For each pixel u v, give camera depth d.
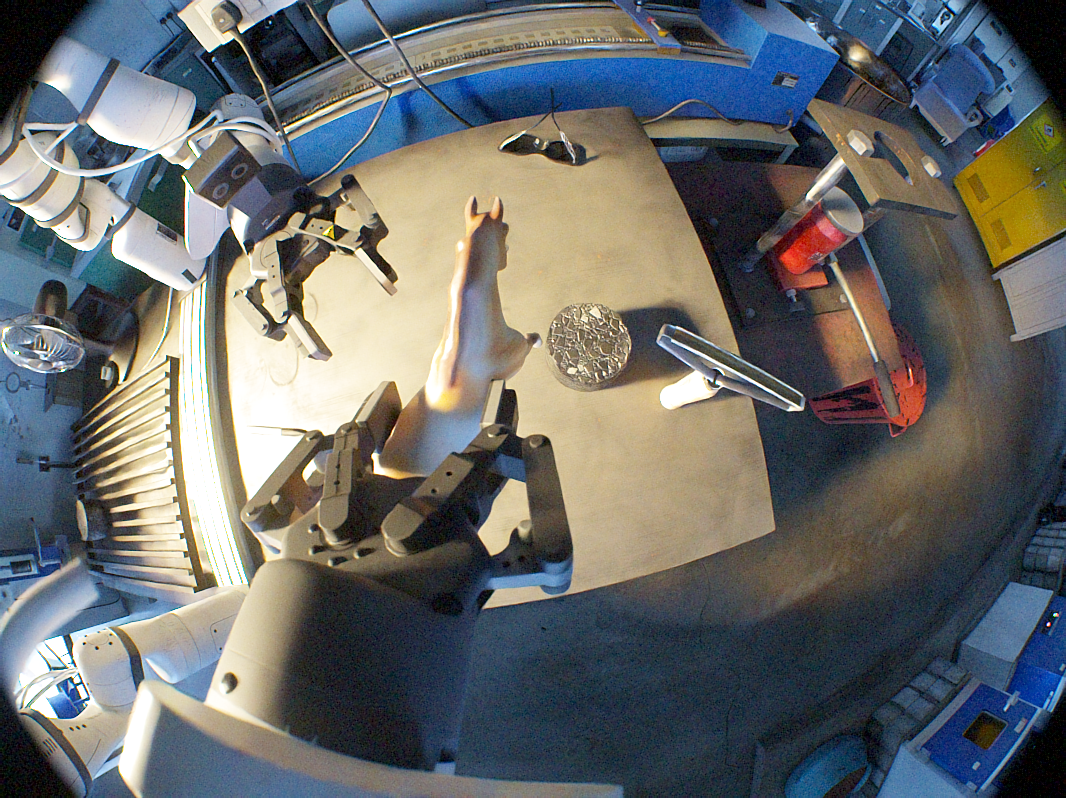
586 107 0.684
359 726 0.052
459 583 0.102
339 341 0.493
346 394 0.483
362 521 0.119
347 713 0.053
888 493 1.159
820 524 1.171
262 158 0.201
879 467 1.177
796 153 0.892
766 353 0.643
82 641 0.115
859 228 0.418
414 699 0.065
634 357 0.471
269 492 0.128
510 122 0.528
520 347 0.204
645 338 0.474
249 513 0.117
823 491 1.186
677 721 1.100
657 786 1.046
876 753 0.714
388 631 0.073
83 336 0.388
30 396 0.734
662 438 0.458
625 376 0.469
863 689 0.966
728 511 0.443
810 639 1.107
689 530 0.443
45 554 0.602
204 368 0.471
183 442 0.491
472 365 0.177
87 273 0.501
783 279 0.612
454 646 0.086
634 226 0.493
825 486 1.188
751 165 0.696
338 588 0.074
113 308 1.361
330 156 0.642
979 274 1.243
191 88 1.151
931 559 1.086
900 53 1.184
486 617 1.197
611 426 0.463
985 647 0.627
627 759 1.083
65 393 0.928
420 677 0.070
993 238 1.077
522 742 1.119
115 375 0.492
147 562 0.467
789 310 0.621
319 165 0.654
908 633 1.041
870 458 1.185
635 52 0.532
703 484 0.449
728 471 0.449
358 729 0.052
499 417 0.169
